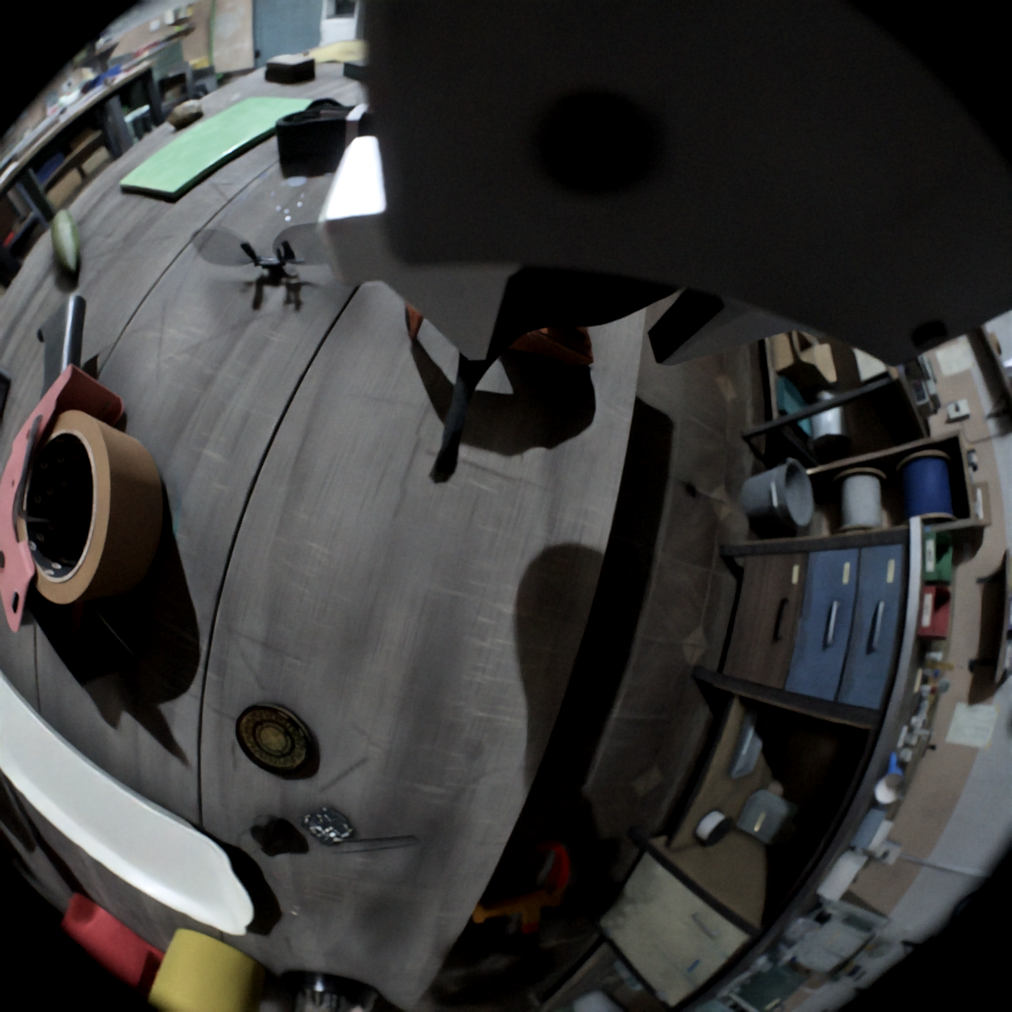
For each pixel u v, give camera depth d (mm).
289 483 170
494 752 178
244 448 164
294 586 163
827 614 700
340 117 166
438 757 168
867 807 319
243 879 102
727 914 377
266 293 178
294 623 160
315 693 156
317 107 164
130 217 135
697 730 1090
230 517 157
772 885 427
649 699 1046
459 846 158
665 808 1002
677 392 1277
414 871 145
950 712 348
